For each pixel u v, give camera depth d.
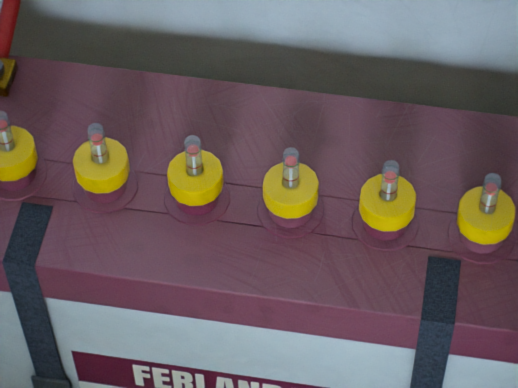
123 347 1.090
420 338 0.993
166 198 1.038
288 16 1.140
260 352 1.059
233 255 1.008
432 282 0.991
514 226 1.020
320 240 1.015
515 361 0.999
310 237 1.017
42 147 1.069
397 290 0.989
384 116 1.083
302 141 1.069
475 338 0.983
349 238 1.017
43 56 1.236
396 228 0.994
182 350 1.077
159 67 1.221
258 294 0.989
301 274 0.998
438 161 1.056
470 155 1.059
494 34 1.117
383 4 1.110
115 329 1.068
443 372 1.027
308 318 1.000
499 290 0.988
